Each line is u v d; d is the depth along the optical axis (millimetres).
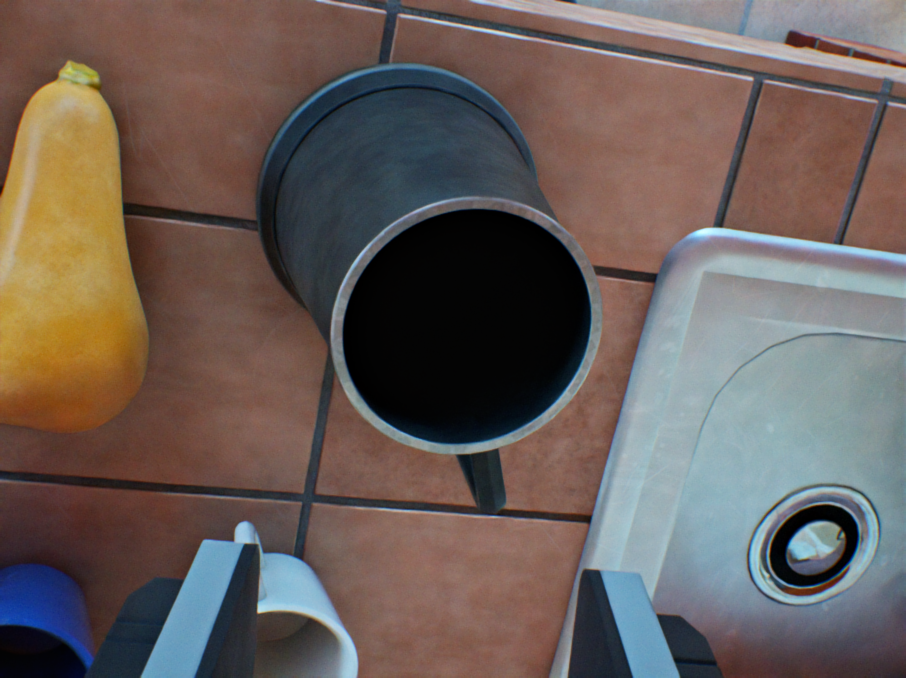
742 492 711
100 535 461
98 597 471
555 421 481
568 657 523
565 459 489
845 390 697
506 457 483
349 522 481
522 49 421
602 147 441
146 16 393
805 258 471
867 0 1392
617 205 451
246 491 468
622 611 131
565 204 446
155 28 395
